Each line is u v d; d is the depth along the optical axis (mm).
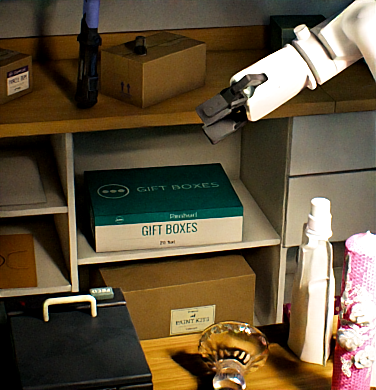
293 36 2809
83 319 1209
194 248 2695
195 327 2824
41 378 1087
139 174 2859
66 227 2615
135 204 2680
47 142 2892
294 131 2637
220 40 2955
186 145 3034
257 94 1383
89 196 2719
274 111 2570
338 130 2677
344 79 2779
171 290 2753
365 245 1272
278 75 1392
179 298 2771
